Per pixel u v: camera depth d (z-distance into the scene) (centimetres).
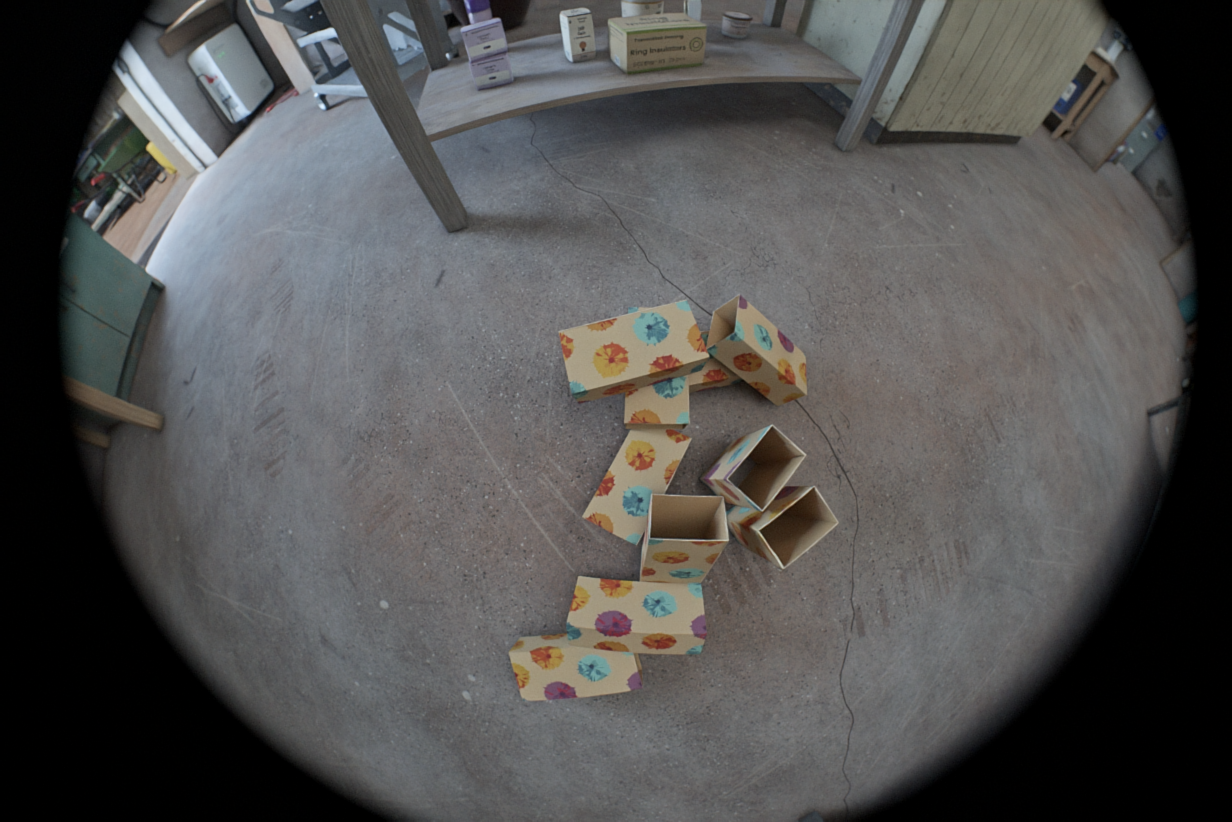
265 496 40.4
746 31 76.5
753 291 60.8
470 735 24.8
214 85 97.0
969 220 72.2
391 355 55.4
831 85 92.2
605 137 83.7
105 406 25.1
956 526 37.6
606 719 28.1
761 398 51.4
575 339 39.4
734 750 24.0
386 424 49.3
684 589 34.7
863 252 65.3
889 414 48.7
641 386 41.4
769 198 72.5
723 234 67.2
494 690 29.7
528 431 49.5
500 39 55.1
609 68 65.5
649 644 28.7
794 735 24.2
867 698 25.5
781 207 71.2
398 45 110.2
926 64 56.7
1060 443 40.2
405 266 65.2
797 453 33.6
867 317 57.7
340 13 26.4
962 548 35.5
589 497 44.9
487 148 83.7
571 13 58.4
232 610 26.7
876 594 34.7
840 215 70.4
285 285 64.2
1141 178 146.1
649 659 33.1
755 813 16.0
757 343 43.1
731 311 49.1
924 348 54.1
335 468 44.9
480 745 24.0
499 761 22.7
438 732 24.2
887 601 33.8
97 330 33.6
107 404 25.9
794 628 33.9
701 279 62.1
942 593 32.4
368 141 92.7
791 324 57.4
